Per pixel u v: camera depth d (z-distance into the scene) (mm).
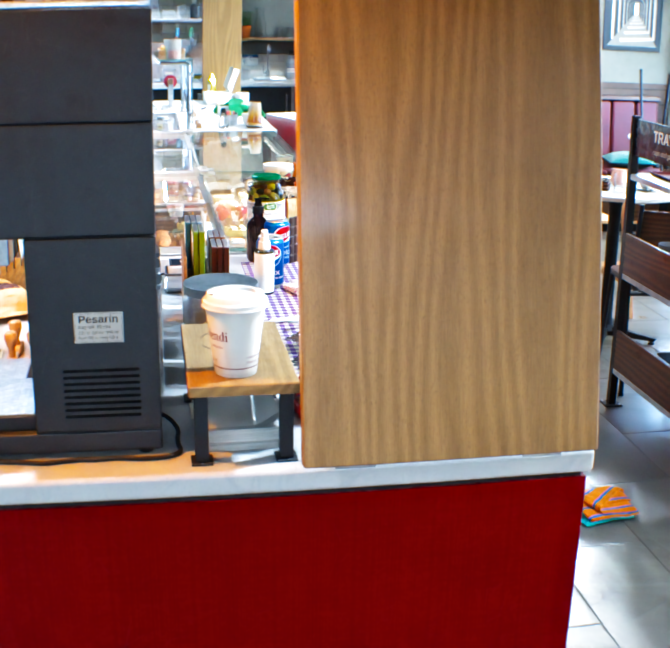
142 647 1570
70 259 1447
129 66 1384
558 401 1541
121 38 1371
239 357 1497
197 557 1540
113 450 1564
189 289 1808
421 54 1441
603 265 5290
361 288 1467
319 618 1609
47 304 1459
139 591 1540
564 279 1519
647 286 3828
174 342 2069
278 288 2471
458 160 1469
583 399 1548
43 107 1379
